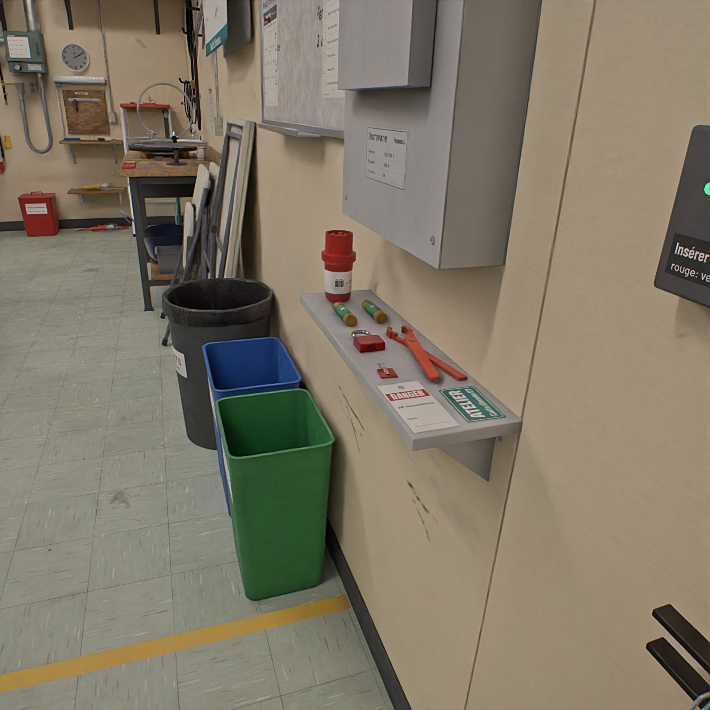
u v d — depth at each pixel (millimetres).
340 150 1214
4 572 1566
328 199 1339
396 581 1161
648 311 472
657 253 457
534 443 650
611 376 521
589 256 532
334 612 1493
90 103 5405
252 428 1607
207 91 3855
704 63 396
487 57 558
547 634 661
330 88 1189
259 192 2248
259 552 1439
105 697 1245
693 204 383
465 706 906
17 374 2704
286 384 1643
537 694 694
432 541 962
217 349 1910
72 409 2419
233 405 1559
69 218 5777
